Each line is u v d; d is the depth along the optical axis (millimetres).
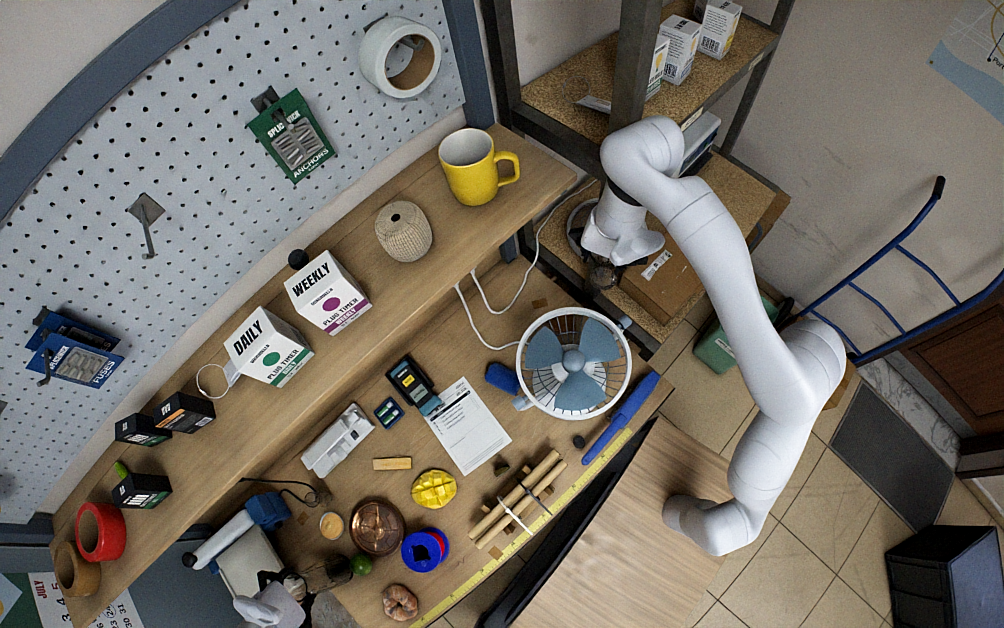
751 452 436
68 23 197
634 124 415
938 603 773
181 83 306
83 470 477
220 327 564
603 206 542
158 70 279
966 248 808
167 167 349
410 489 880
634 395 862
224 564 749
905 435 1381
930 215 881
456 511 846
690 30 588
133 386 465
